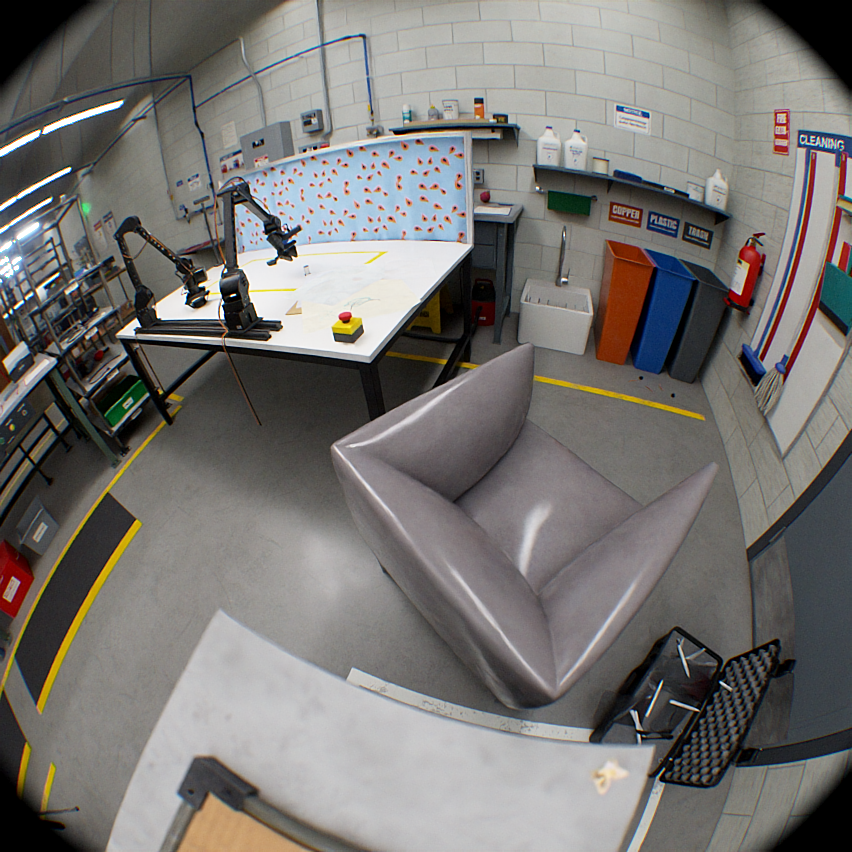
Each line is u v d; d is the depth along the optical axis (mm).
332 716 294
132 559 1281
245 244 2181
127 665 882
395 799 218
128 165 2472
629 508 877
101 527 1395
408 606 1177
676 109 1070
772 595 779
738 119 823
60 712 544
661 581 1107
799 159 468
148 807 132
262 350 1092
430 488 774
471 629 498
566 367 2143
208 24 1081
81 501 1540
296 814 192
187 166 2444
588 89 1256
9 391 1005
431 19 1124
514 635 463
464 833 180
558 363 2178
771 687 522
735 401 1470
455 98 1613
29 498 1536
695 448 1573
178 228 3118
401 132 1853
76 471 1744
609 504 877
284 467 1693
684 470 1480
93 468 1758
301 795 213
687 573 1102
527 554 798
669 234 1750
